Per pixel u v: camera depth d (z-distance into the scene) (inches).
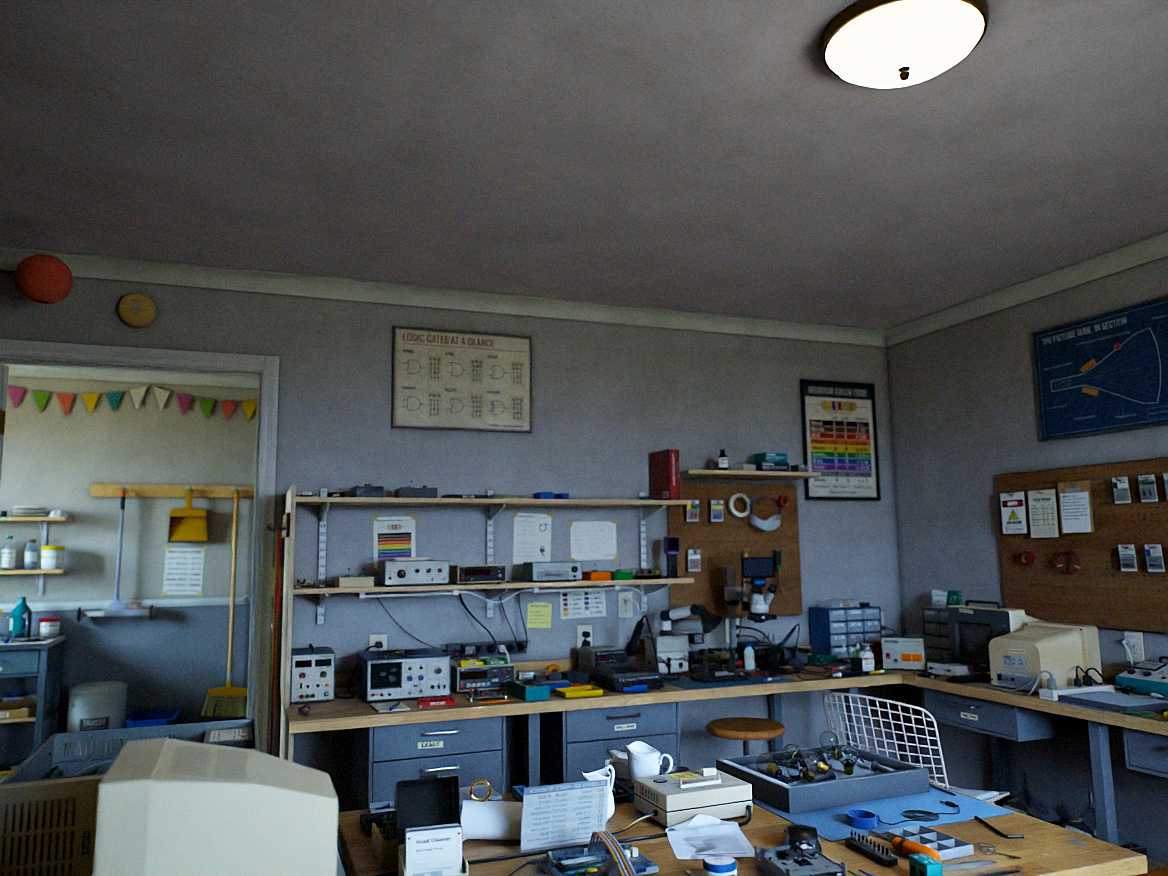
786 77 83.66
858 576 175.28
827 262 138.37
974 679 133.09
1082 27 76.20
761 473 159.62
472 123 91.87
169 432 213.57
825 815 71.13
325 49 78.03
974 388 161.93
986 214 119.10
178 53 78.39
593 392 159.55
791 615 167.41
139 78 82.42
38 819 50.58
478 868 60.48
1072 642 124.71
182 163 100.44
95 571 204.29
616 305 160.68
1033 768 147.17
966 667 140.14
